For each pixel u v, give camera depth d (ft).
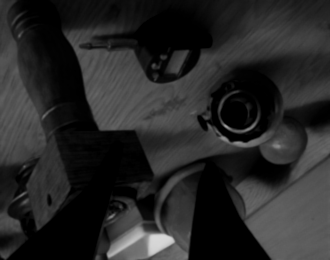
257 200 2.058
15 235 1.518
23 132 1.007
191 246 0.445
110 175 0.384
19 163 1.117
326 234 1.873
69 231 0.308
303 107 1.624
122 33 0.859
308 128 1.825
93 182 0.368
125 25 0.844
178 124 1.308
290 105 1.553
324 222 1.880
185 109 1.244
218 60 1.094
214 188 0.415
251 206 2.089
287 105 1.541
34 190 0.562
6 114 0.925
